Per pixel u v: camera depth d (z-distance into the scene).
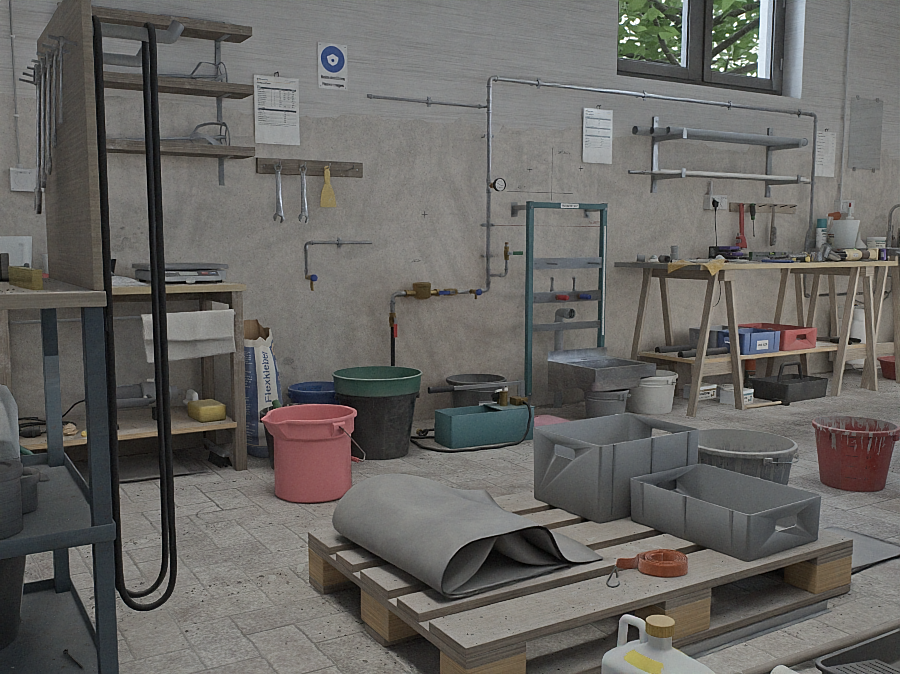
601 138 4.970
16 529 1.504
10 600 1.707
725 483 2.545
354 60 4.172
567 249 4.937
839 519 2.944
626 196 5.122
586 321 4.861
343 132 4.177
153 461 3.657
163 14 3.666
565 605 1.896
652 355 4.954
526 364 4.686
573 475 2.508
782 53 5.902
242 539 2.741
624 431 2.862
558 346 4.844
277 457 3.146
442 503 2.228
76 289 1.486
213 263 3.677
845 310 5.276
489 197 4.543
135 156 3.707
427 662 1.945
